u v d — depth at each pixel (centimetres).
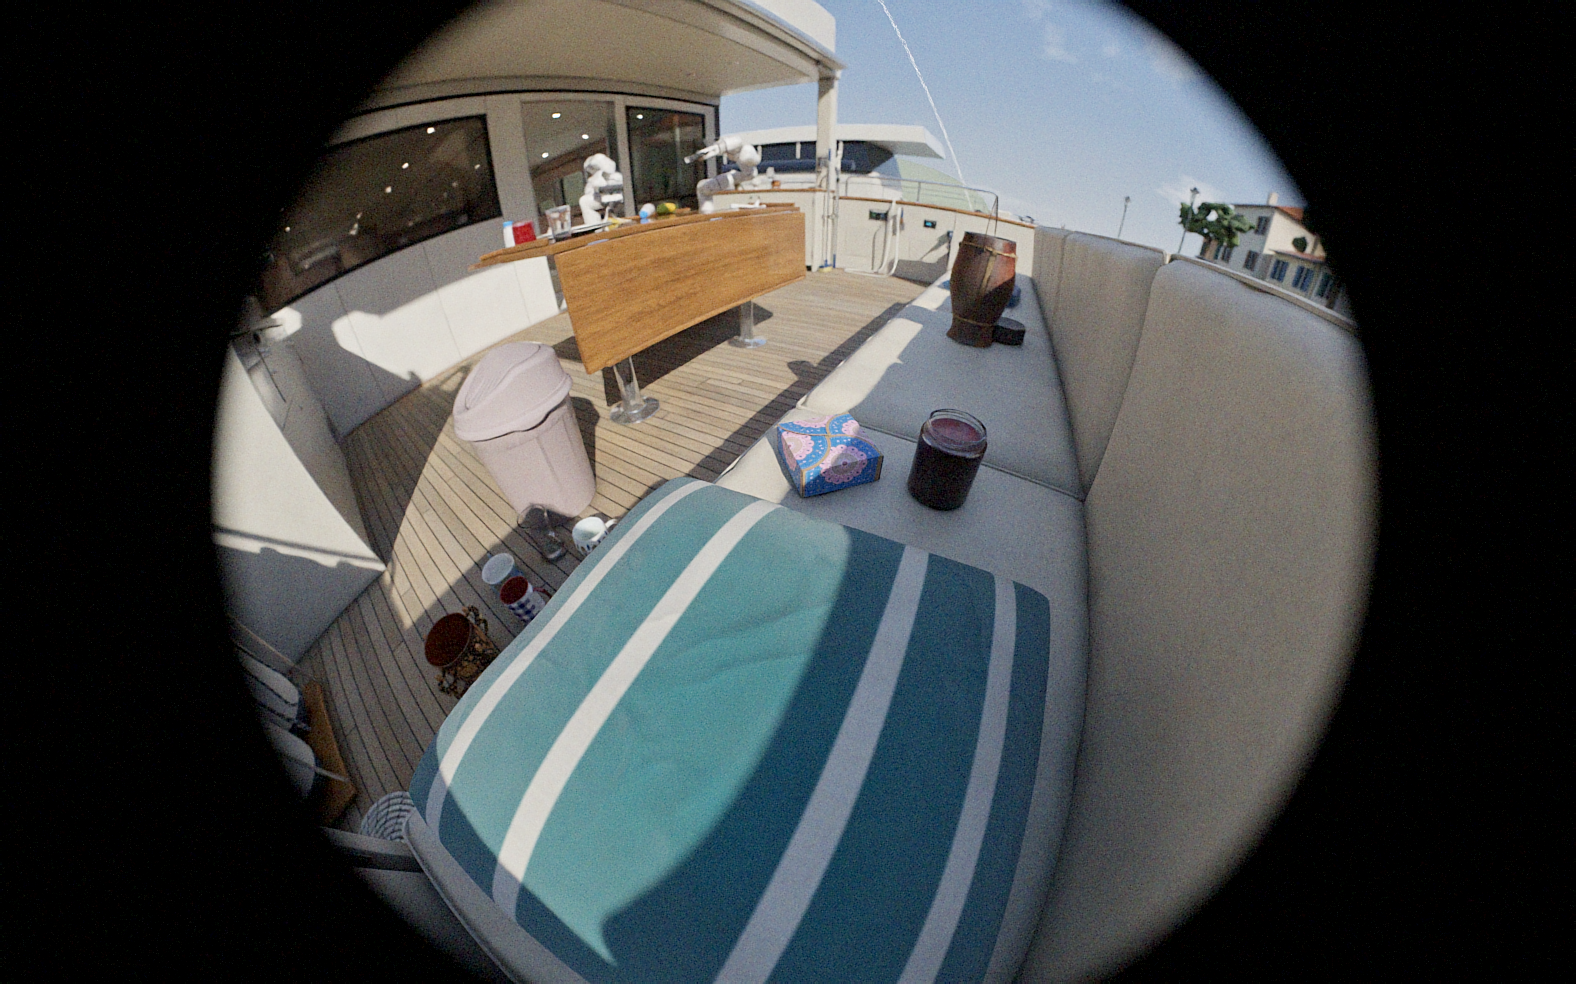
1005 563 37.3
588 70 167.8
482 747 13.0
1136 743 15.8
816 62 215.5
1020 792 13.7
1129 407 31.4
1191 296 18.0
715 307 138.5
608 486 114.0
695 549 22.3
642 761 12.9
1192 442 18.2
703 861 10.3
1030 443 52.8
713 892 9.5
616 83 205.4
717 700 15.2
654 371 176.1
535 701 14.8
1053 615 31.5
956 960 7.7
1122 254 34.0
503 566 84.5
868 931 8.6
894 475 46.7
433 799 11.3
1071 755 22.2
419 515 101.3
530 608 74.8
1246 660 9.4
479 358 215.1
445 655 60.5
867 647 17.8
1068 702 25.0
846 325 226.0
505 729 13.7
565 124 256.0
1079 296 59.5
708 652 17.0
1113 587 27.8
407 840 14.2
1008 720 16.0
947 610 20.4
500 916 11.6
